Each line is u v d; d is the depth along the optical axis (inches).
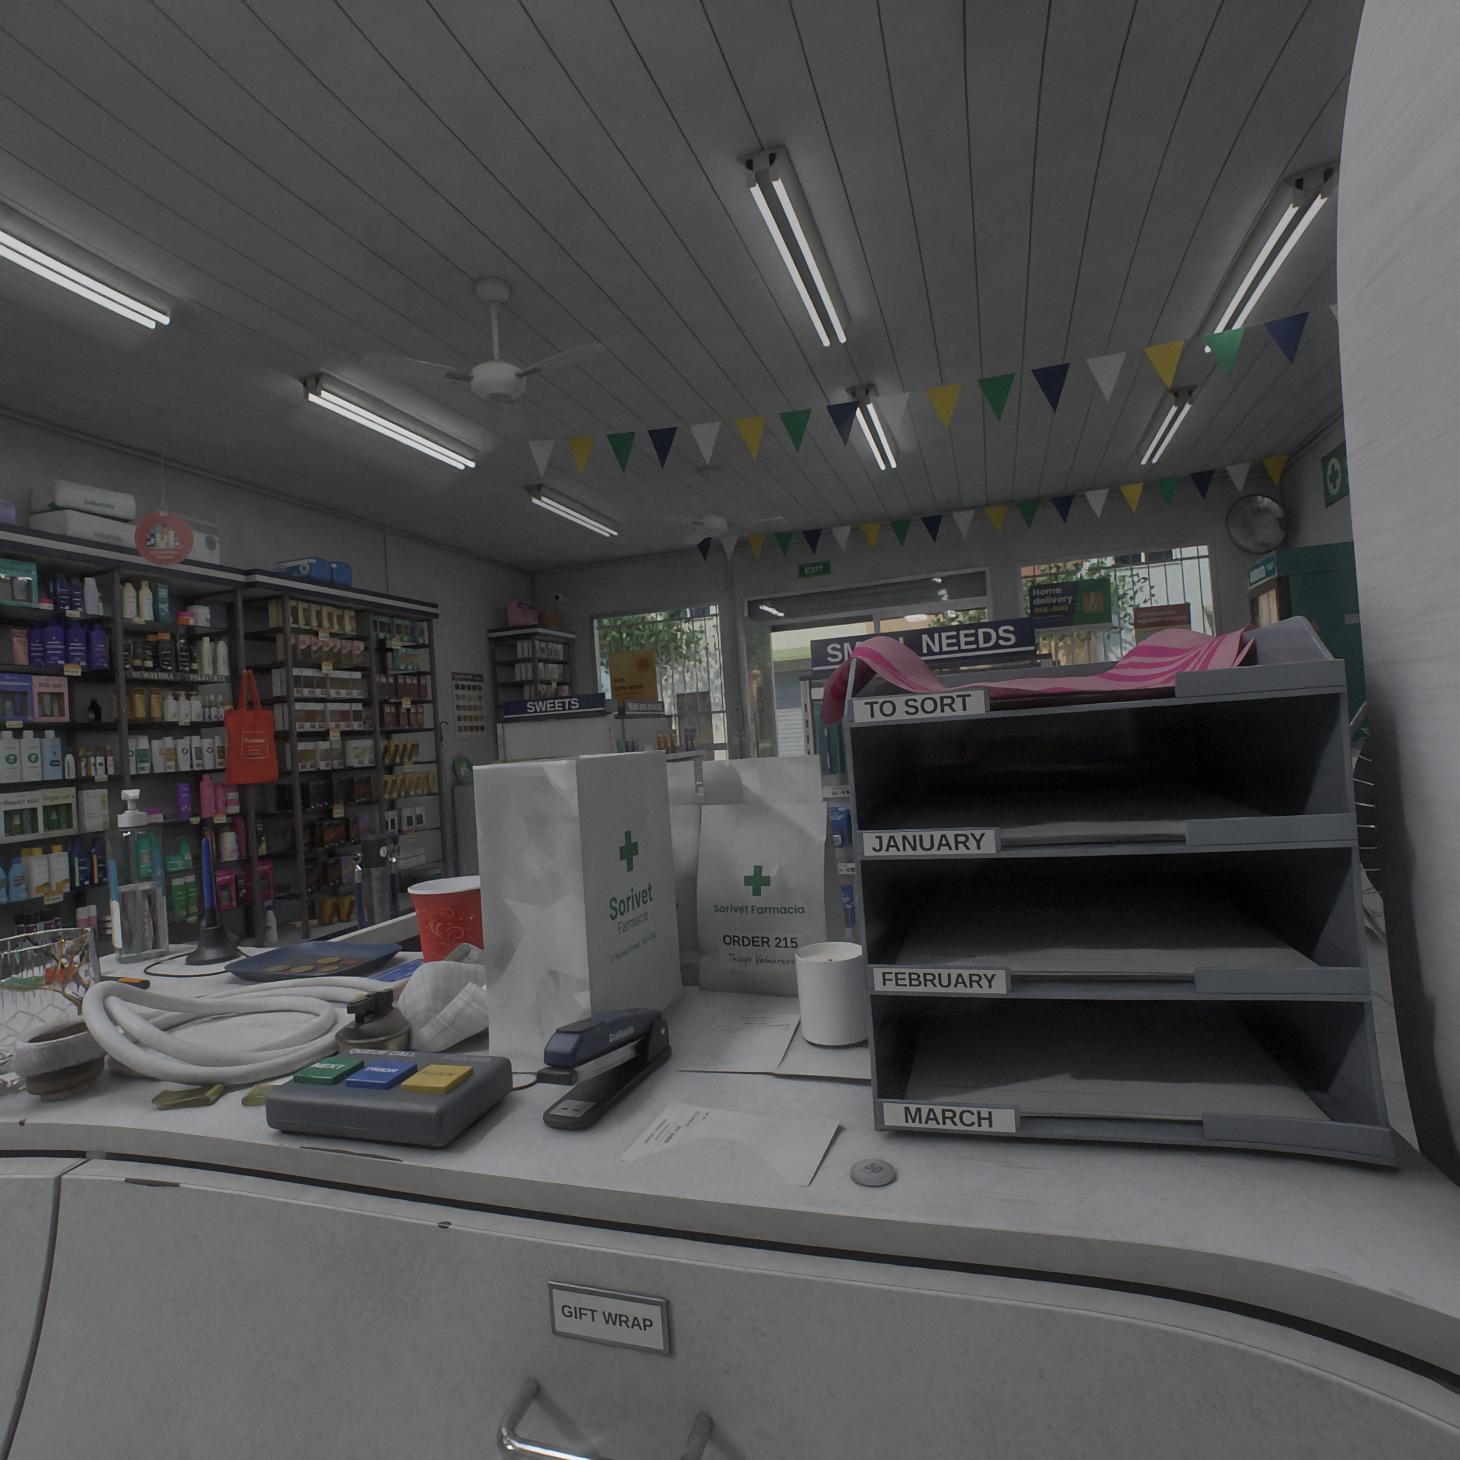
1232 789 24.48
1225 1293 14.05
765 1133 19.52
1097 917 23.07
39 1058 23.72
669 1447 16.37
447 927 30.38
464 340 144.90
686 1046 25.40
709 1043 25.51
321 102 89.30
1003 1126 18.09
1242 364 177.85
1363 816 35.32
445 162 99.80
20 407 157.66
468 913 30.62
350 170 99.77
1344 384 18.01
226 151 95.60
